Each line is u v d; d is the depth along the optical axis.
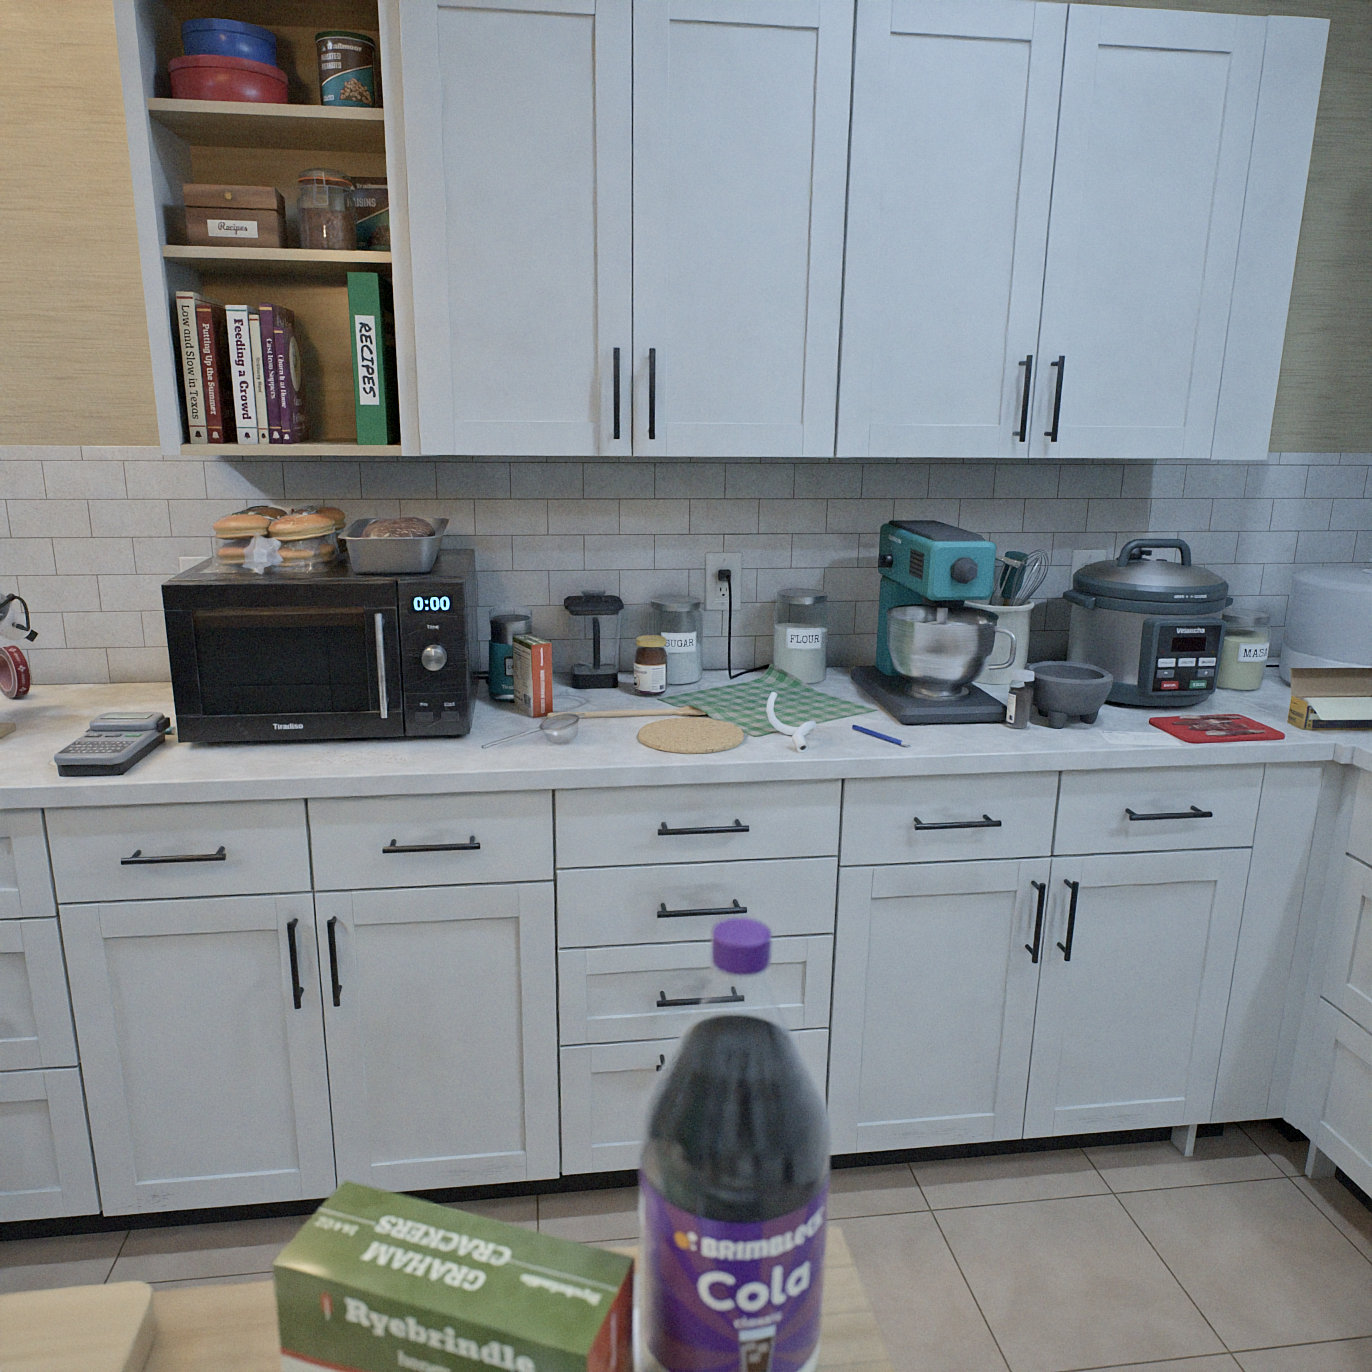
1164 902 2.073
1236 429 2.153
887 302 2.004
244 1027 1.881
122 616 2.263
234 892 1.809
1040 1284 1.944
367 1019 1.909
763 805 1.900
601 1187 2.160
